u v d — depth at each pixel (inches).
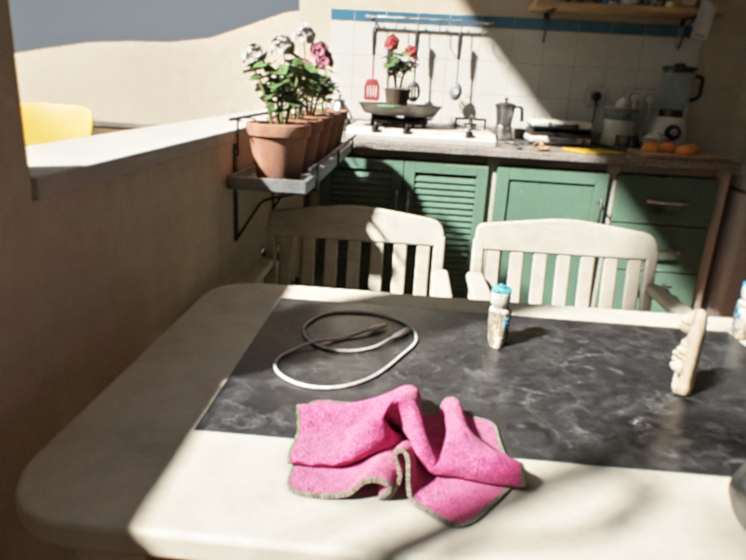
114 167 35.97
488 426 28.62
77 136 111.37
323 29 114.98
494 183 99.13
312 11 114.16
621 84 113.81
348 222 65.23
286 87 66.33
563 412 30.59
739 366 37.07
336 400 30.51
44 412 31.13
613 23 110.71
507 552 21.22
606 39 111.67
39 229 29.62
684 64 106.04
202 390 30.86
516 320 42.44
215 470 24.71
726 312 100.99
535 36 112.38
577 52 112.69
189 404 29.50
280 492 23.63
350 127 100.76
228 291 45.08
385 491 23.10
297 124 61.70
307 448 25.49
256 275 59.72
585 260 64.63
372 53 113.07
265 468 25.02
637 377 34.86
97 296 35.65
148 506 22.47
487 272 65.31
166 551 21.43
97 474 24.07
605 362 36.58
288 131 56.75
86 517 21.75
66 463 24.63
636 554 21.47
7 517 28.75
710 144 116.18
